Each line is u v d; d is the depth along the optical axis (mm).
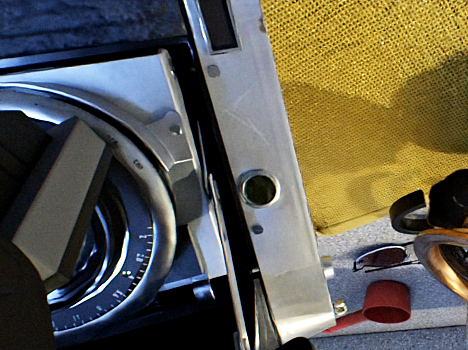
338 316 637
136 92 96
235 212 149
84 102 85
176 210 105
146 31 109
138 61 95
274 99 123
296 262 138
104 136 84
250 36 117
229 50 115
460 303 590
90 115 83
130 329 123
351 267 515
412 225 412
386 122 328
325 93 307
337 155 358
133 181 87
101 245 86
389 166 368
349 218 424
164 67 96
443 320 639
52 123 81
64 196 58
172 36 111
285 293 139
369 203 409
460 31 266
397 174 375
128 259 91
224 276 138
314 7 255
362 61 285
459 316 626
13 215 52
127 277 92
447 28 265
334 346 692
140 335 123
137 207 89
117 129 91
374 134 338
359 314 559
